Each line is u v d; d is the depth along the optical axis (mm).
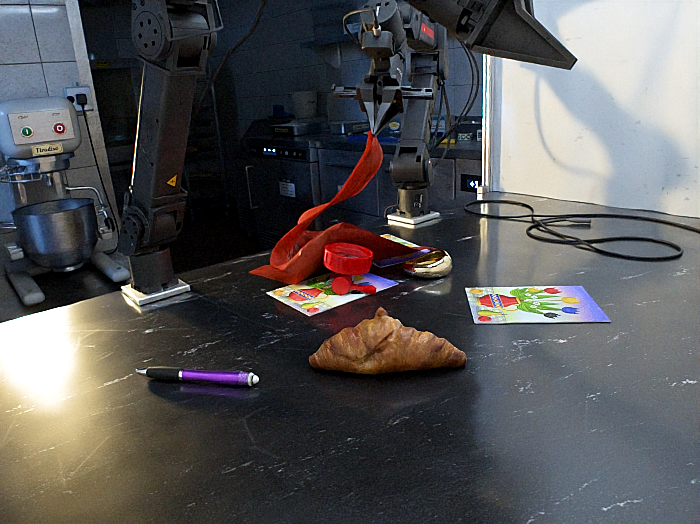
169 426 473
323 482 393
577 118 1141
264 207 3551
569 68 439
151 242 746
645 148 1053
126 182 5090
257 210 3639
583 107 1126
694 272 739
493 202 1234
